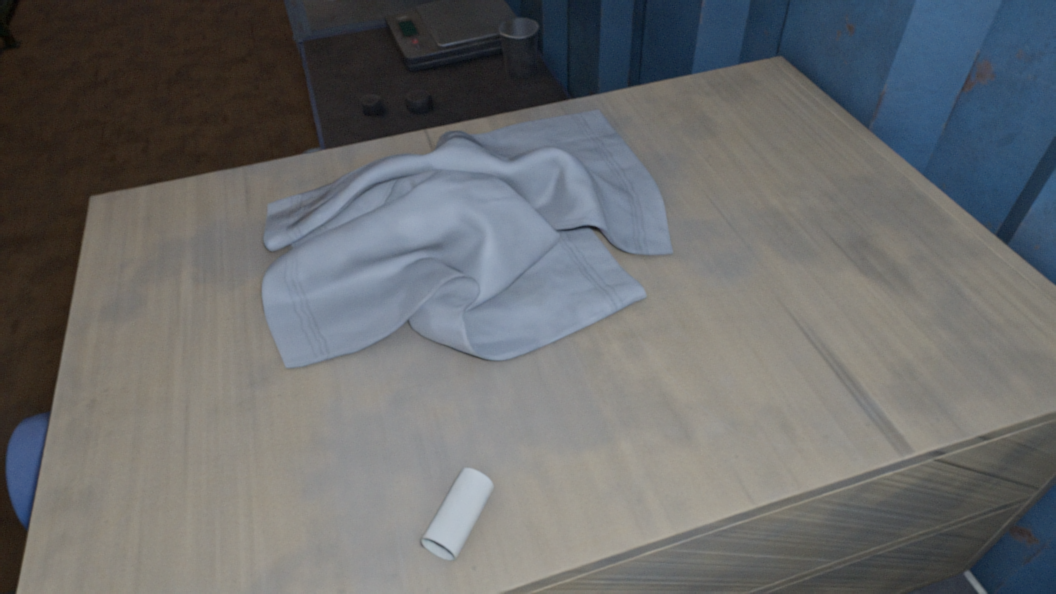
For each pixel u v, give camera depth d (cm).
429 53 131.2
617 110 58.8
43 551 34.2
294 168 54.8
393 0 158.8
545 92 126.4
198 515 35.1
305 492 35.7
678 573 37.4
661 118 57.7
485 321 42.9
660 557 35.0
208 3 367.8
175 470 36.9
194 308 44.9
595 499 34.8
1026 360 39.7
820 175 51.8
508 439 37.4
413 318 42.0
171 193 53.2
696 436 37.1
